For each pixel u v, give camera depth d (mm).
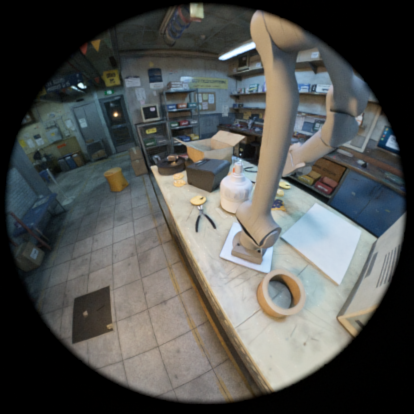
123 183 2430
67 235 1555
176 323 857
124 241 1488
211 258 363
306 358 163
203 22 1243
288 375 148
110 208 2008
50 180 3414
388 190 963
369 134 1258
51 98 2310
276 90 131
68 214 1934
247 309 256
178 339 769
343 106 180
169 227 1644
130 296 1007
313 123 1958
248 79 2714
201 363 647
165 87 2462
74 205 2141
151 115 2356
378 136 1172
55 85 1371
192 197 596
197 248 391
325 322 205
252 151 3382
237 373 586
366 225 1270
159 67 2164
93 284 1063
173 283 1110
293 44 91
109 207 2031
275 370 159
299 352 175
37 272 1070
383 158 1203
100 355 625
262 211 259
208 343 746
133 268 1221
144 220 1761
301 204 520
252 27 102
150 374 580
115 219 1797
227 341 750
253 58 2052
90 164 4075
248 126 2922
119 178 2319
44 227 1658
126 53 1733
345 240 348
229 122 3700
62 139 3475
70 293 961
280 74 121
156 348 715
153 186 2469
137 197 2211
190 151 882
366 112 1191
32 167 1674
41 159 1635
